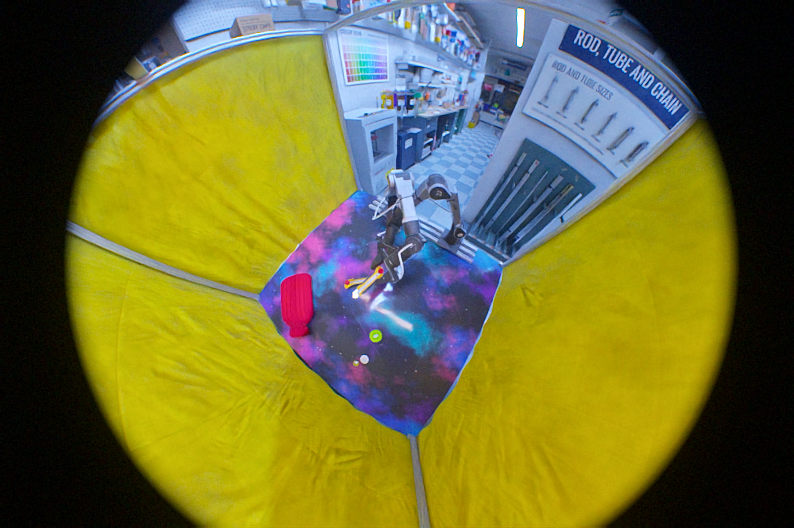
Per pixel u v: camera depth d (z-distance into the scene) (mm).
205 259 303
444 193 423
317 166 589
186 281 233
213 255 331
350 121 1005
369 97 1252
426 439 327
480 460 143
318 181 658
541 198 902
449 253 758
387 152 1709
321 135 496
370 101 1310
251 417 141
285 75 205
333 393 444
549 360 207
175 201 146
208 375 134
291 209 608
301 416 247
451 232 678
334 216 861
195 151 141
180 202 162
